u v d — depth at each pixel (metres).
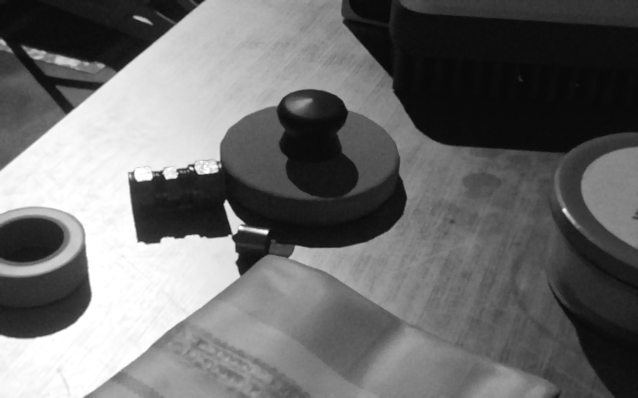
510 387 0.419
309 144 0.548
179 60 0.678
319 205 0.527
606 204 0.479
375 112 0.635
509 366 0.429
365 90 0.657
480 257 0.522
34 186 0.552
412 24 0.628
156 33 2.492
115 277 0.494
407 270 0.510
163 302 0.481
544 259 0.518
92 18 2.595
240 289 0.465
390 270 0.510
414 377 0.428
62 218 0.499
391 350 0.443
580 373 0.457
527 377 0.422
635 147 0.522
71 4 2.613
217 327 0.444
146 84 0.649
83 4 2.588
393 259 0.517
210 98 0.639
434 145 0.607
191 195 0.531
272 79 0.663
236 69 0.671
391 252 0.521
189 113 0.623
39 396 0.429
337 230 0.534
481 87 0.669
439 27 0.626
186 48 0.692
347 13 0.735
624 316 0.461
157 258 0.508
